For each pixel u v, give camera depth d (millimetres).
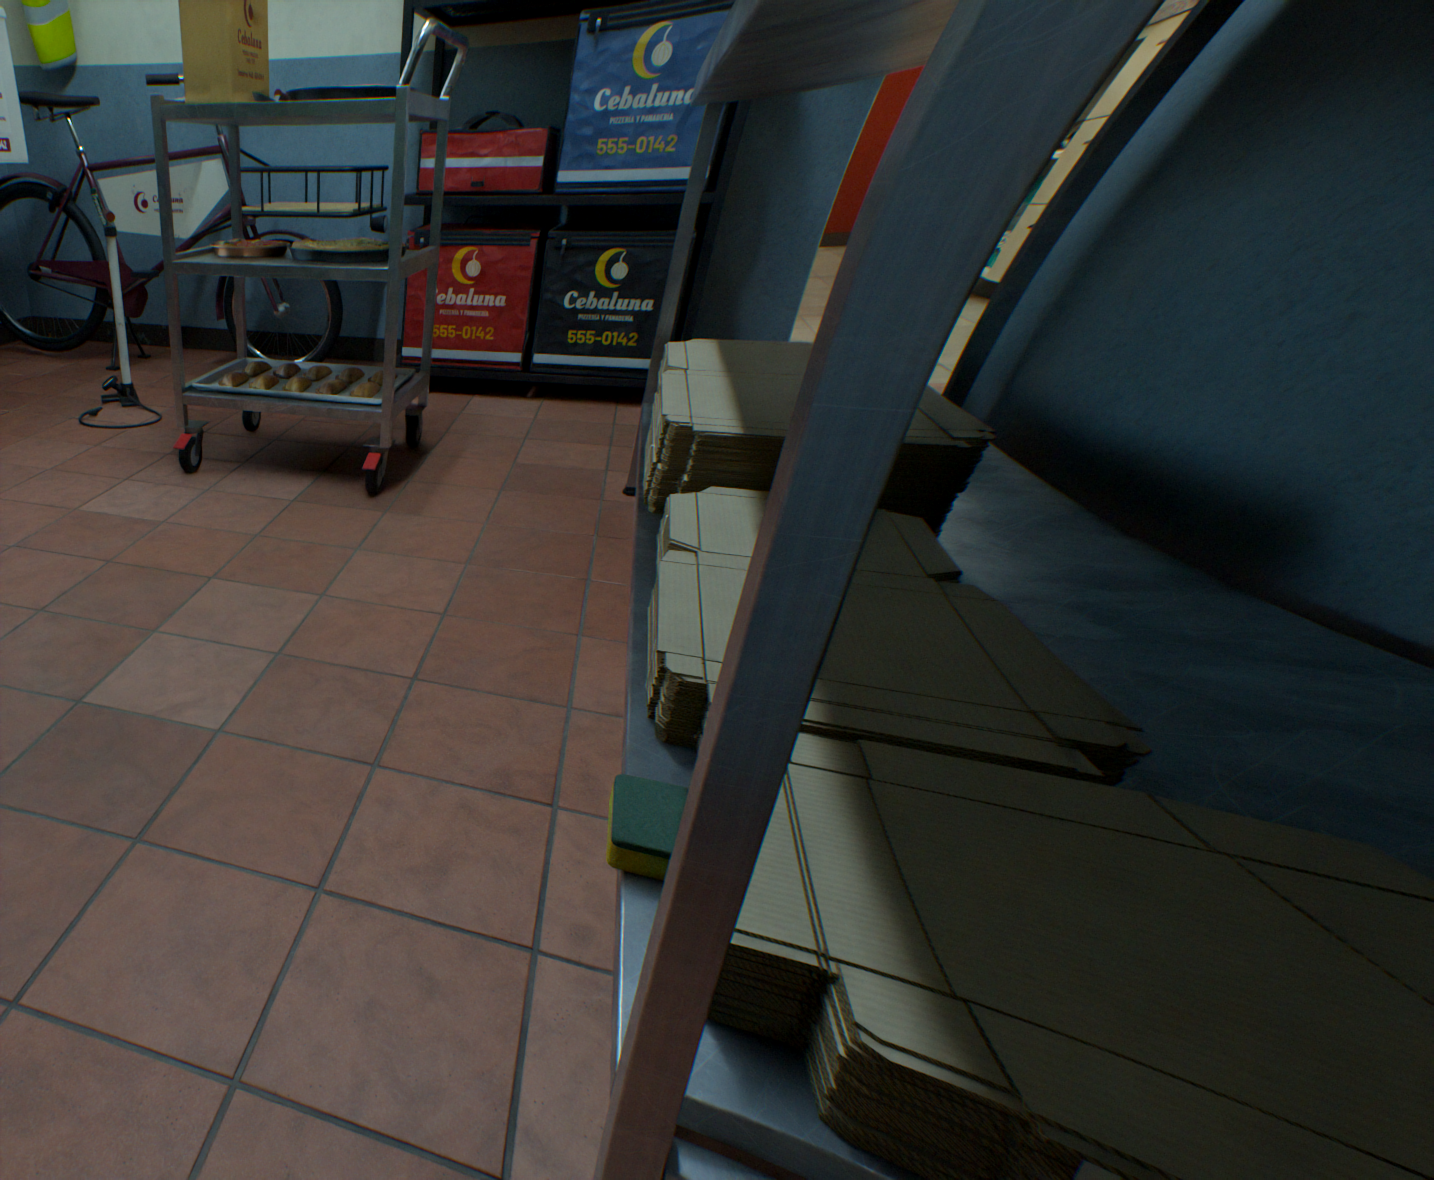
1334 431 1247
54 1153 761
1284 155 1510
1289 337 1347
